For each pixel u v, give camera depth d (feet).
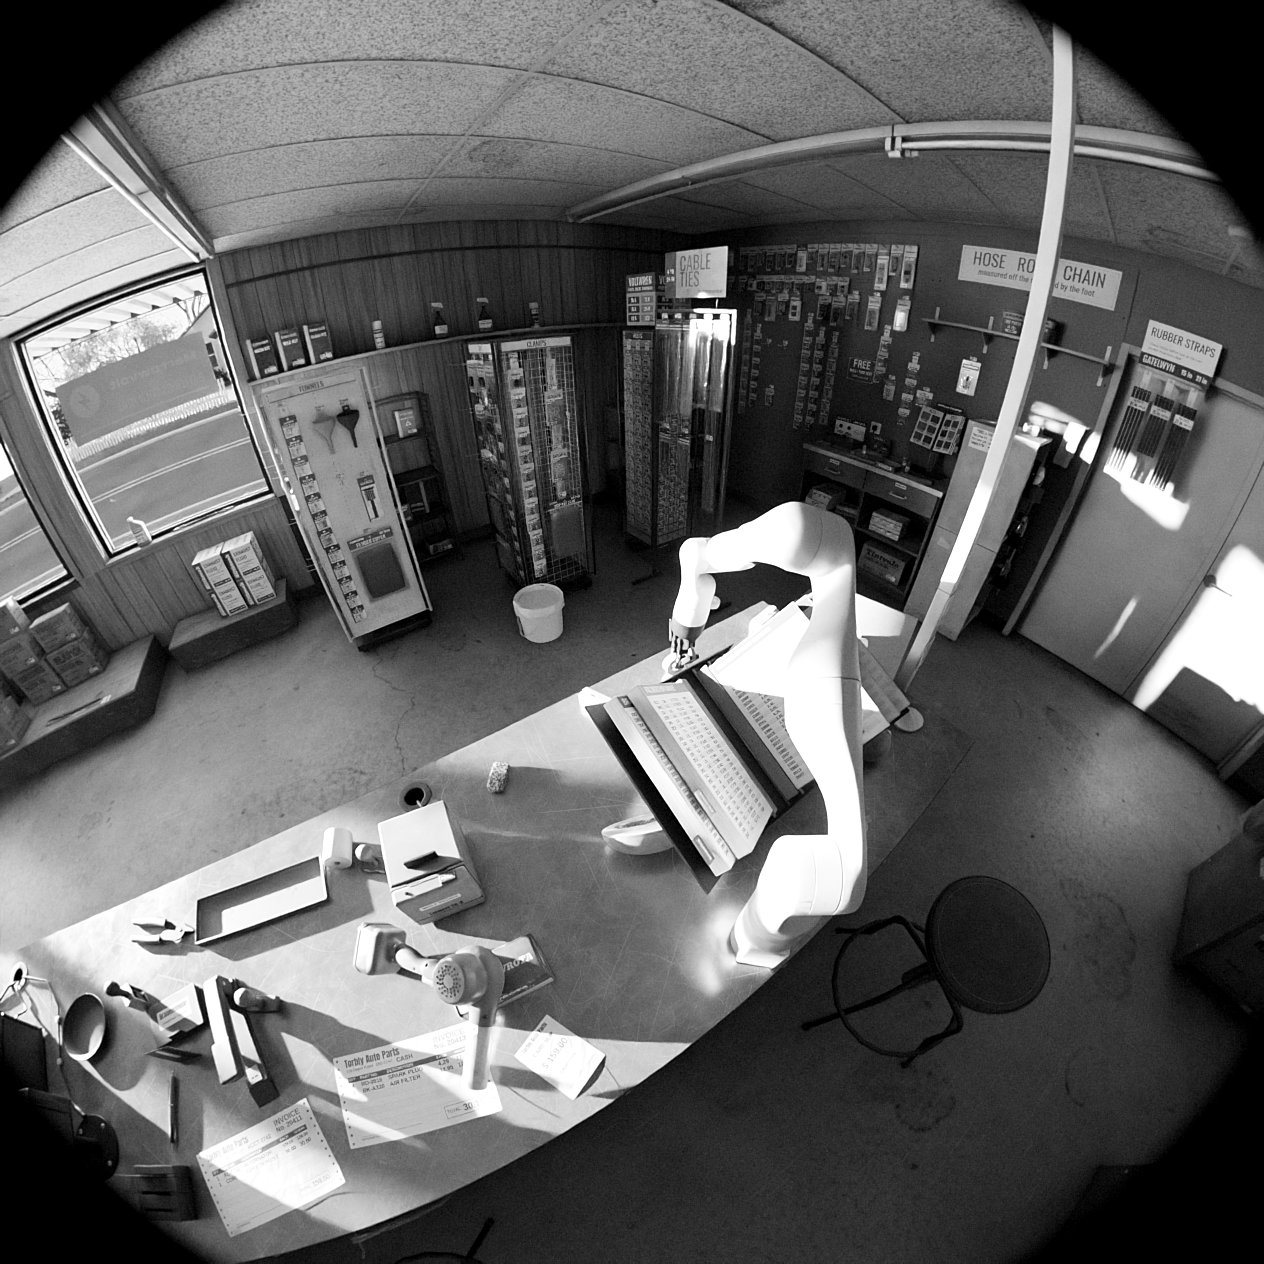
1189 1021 2.459
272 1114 1.241
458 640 9.323
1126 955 3.516
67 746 6.247
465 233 8.344
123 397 6.052
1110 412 5.575
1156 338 4.097
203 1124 1.087
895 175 4.583
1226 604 4.760
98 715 6.583
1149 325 4.095
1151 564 5.942
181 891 2.075
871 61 2.016
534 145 4.493
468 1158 1.258
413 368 9.598
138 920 1.821
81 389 5.341
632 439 10.128
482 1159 1.261
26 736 5.648
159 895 2.017
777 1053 3.681
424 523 11.991
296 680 8.390
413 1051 1.617
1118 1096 2.232
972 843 5.341
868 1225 2.101
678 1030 1.749
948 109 2.414
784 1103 3.257
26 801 5.226
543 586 9.297
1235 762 4.769
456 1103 1.449
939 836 5.510
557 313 10.787
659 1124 3.197
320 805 6.147
